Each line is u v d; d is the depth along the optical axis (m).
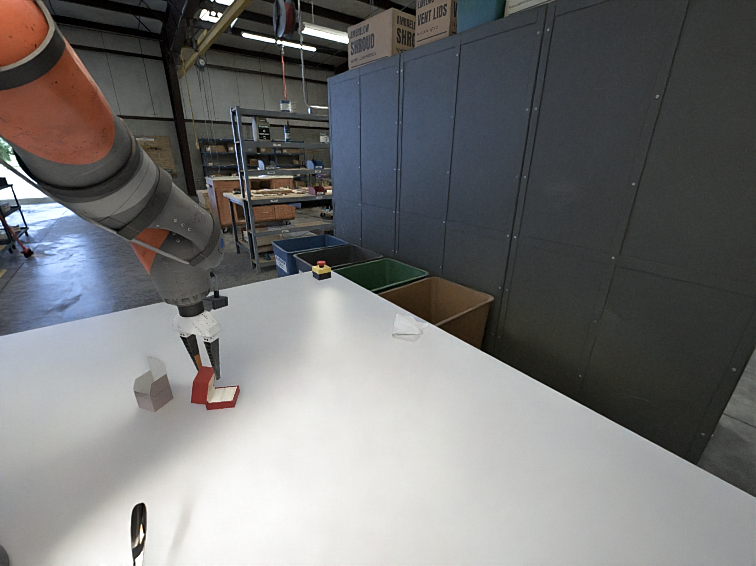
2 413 0.752
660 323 1.254
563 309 1.542
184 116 11.111
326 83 13.498
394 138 2.200
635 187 1.224
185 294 0.665
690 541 0.513
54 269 4.161
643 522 0.541
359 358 0.975
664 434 1.320
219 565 0.479
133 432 0.707
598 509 0.561
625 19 1.145
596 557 0.493
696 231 1.118
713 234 1.086
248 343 1.046
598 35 1.216
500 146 1.618
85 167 0.399
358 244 2.842
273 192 4.578
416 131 2.035
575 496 0.582
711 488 0.597
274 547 0.502
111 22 9.148
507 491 0.591
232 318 1.204
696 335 1.176
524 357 1.766
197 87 11.073
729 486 0.601
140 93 10.251
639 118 1.174
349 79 2.454
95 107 0.362
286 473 0.620
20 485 0.589
